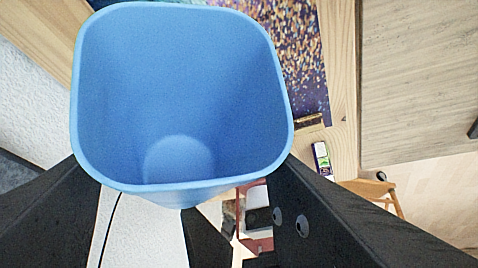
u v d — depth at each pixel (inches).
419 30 13.65
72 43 13.35
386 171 66.77
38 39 13.18
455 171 66.94
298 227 2.85
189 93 5.43
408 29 13.59
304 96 16.34
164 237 24.10
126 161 4.86
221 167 6.32
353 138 19.91
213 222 34.46
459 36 13.96
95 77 3.50
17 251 2.00
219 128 6.06
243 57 4.34
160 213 24.30
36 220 2.21
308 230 2.75
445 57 14.99
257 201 20.88
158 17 3.73
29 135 14.68
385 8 12.71
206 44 4.32
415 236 2.08
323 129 19.02
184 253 26.61
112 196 19.34
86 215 3.15
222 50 4.43
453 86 16.75
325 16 12.26
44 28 12.71
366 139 21.26
